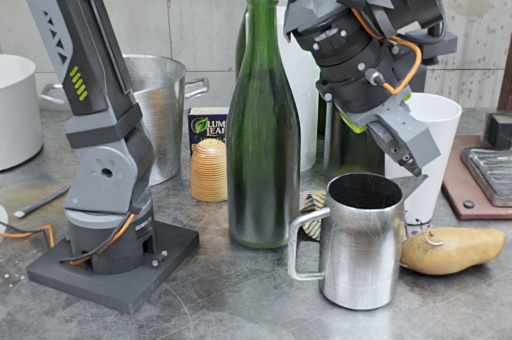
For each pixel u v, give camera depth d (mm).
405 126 491
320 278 609
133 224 621
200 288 639
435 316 597
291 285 642
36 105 916
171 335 576
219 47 1055
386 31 483
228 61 1068
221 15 1029
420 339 569
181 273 662
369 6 481
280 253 694
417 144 481
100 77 550
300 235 727
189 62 1069
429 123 664
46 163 905
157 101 772
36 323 593
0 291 637
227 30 1041
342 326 586
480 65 1071
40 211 781
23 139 889
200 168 780
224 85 1089
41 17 524
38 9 521
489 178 807
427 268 638
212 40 1050
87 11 552
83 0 548
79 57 537
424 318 595
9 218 767
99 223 605
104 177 592
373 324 588
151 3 1019
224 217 765
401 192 586
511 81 853
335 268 590
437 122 664
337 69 510
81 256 625
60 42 534
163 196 814
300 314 601
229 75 1080
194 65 1071
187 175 867
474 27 1038
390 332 578
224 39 1049
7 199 810
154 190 828
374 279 584
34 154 922
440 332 577
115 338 573
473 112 1071
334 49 497
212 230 738
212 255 692
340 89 520
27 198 812
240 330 582
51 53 538
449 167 857
